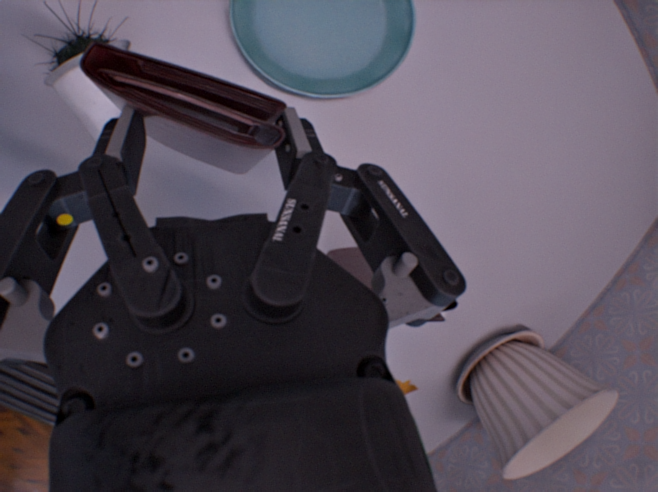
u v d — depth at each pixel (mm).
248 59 218
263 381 62
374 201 106
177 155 260
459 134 300
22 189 76
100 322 62
